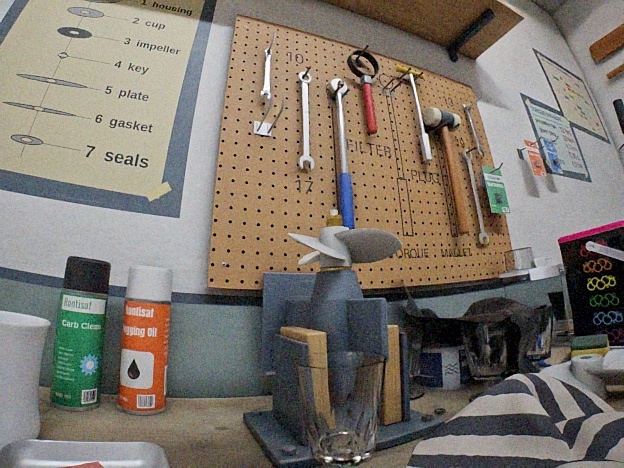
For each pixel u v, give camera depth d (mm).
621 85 1523
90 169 520
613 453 144
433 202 738
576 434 182
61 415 269
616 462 125
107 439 241
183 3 753
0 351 201
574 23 1853
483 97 1065
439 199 749
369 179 698
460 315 659
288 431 285
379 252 407
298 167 648
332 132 715
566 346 519
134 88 615
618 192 1301
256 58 728
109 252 478
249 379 468
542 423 193
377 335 287
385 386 310
